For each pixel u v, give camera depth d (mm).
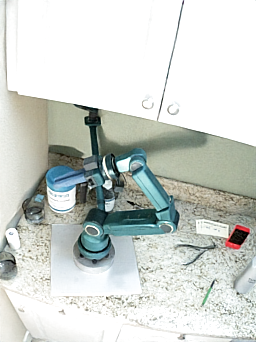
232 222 1284
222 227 1245
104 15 598
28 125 1024
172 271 1054
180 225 1231
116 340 1159
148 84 696
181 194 1318
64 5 591
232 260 1123
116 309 908
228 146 1140
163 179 1282
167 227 789
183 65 649
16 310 1212
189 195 1314
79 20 613
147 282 1005
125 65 675
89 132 1216
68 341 1334
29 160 1115
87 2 581
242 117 712
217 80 656
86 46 656
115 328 1036
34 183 1229
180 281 1025
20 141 989
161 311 923
